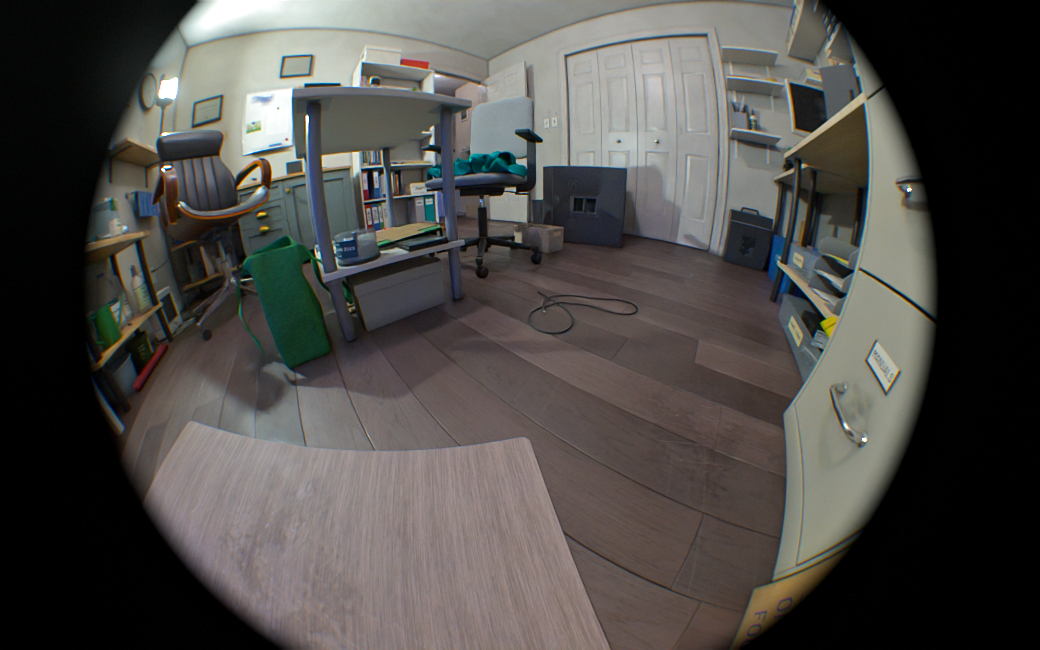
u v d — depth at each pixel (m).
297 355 0.490
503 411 0.424
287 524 0.149
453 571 0.160
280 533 0.130
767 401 0.323
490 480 0.292
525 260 1.347
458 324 0.724
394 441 0.346
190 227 0.418
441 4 1.187
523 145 1.249
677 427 0.342
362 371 0.509
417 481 0.280
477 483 0.286
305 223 1.442
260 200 0.705
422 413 0.412
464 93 3.275
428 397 0.452
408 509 0.234
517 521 0.231
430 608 0.107
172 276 0.658
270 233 1.245
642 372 0.495
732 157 1.229
